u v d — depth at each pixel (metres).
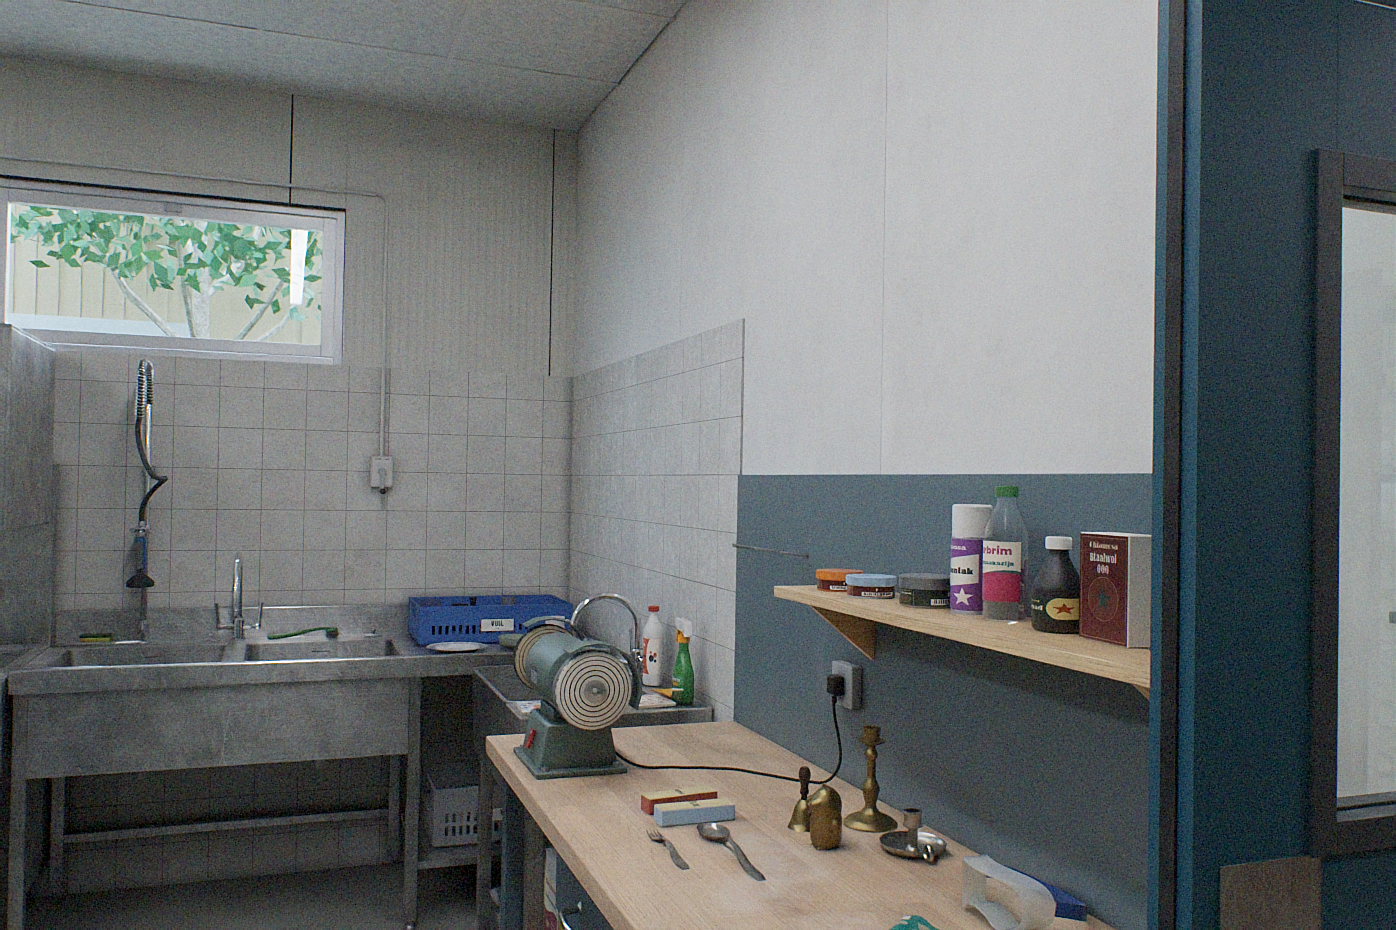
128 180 3.957
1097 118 1.606
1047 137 1.712
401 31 3.541
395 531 4.262
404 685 3.597
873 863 1.750
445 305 4.342
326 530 4.175
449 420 4.337
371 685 3.561
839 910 1.553
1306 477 0.848
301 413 4.147
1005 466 1.793
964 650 1.851
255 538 4.088
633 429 3.699
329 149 4.196
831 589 2.044
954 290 1.942
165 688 3.352
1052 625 1.508
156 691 3.343
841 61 2.364
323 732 3.509
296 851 4.129
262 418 4.099
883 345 2.170
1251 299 0.830
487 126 4.405
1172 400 0.831
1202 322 0.813
